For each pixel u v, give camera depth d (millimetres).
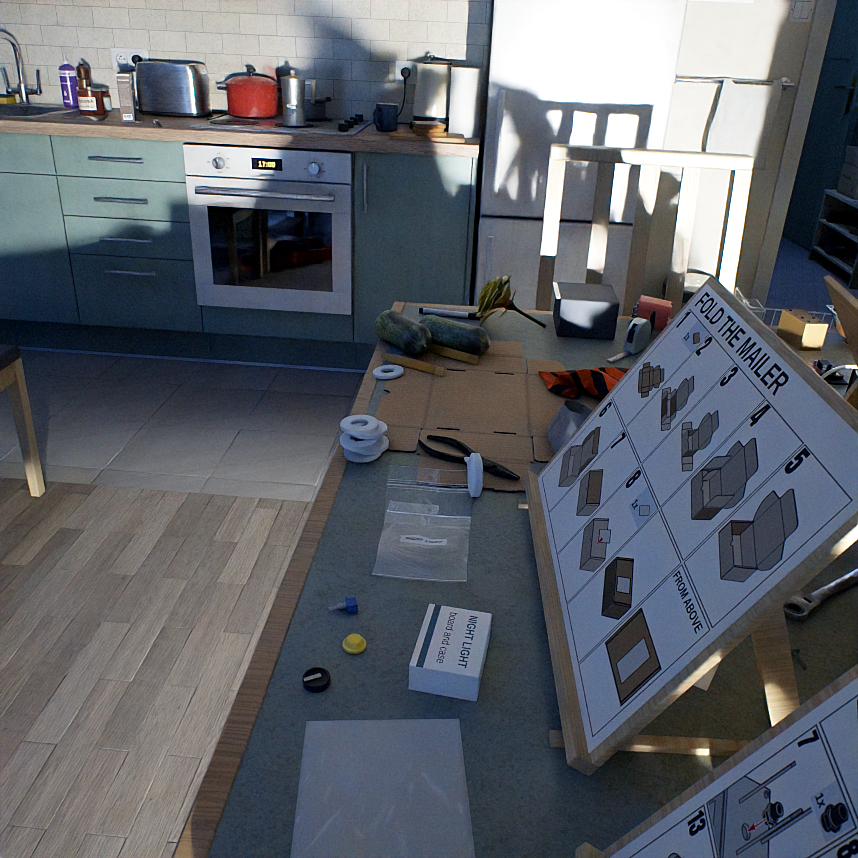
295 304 3027
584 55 2541
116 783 1457
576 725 629
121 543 2123
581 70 2561
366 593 807
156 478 2431
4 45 3284
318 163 2791
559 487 916
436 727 655
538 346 1470
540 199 2748
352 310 3084
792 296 4492
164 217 2963
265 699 675
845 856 381
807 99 3124
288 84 2834
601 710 625
